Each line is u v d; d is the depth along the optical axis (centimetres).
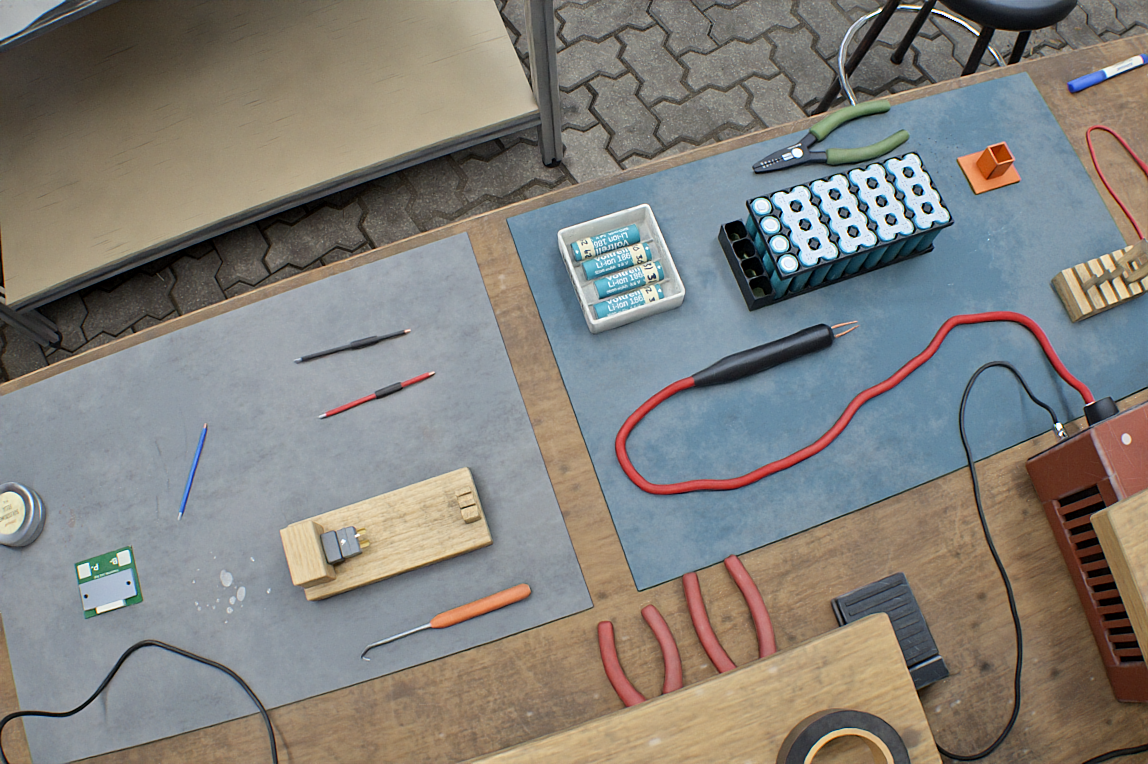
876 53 200.9
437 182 191.6
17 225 165.3
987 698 73.0
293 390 82.7
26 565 77.7
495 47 174.7
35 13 99.2
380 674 74.7
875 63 200.0
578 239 86.4
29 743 72.4
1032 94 91.9
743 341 83.4
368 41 176.0
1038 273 85.1
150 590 77.0
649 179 88.9
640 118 195.7
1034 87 92.3
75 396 82.9
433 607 76.4
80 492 79.9
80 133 171.6
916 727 34.9
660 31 203.3
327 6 179.4
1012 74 93.1
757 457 80.0
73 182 167.9
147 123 171.6
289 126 170.0
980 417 80.7
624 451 79.5
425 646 75.4
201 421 81.9
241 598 76.8
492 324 84.4
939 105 91.4
